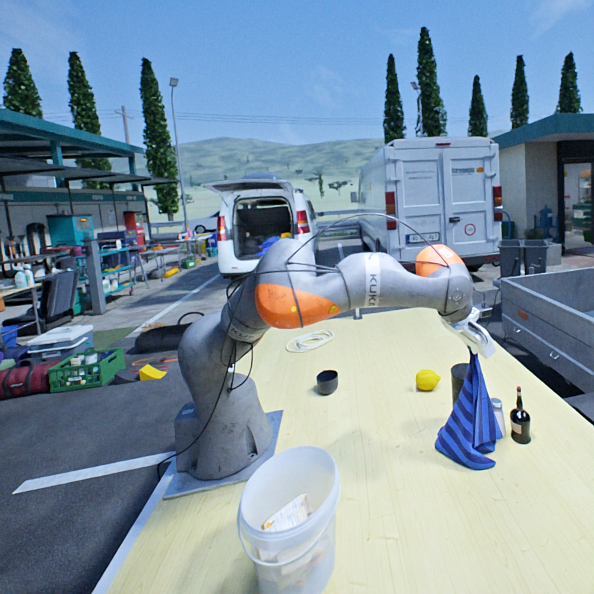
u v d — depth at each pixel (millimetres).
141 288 6109
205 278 6642
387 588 611
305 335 1768
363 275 709
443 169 4837
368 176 6829
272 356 1566
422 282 716
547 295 2305
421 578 624
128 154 9617
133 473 1802
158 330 3586
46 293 4064
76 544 1432
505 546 671
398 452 934
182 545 712
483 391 899
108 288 5071
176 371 2907
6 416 2392
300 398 1218
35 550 1417
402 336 1702
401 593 602
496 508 753
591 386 1489
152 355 3256
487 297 4417
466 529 710
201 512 786
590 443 925
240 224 6053
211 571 658
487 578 618
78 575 1309
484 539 687
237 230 5841
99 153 9616
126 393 2602
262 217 6163
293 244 737
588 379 1504
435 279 718
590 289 2382
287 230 6523
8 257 5716
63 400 2556
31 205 6220
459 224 4983
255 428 947
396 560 658
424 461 897
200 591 624
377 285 712
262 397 1239
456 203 4937
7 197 5778
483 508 754
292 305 649
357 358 1497
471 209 4995
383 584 618
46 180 7045
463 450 864
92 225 7187
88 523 1526
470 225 5022
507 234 7548
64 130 7049
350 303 705
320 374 1279
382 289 717
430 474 854
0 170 5561
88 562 1355
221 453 878
